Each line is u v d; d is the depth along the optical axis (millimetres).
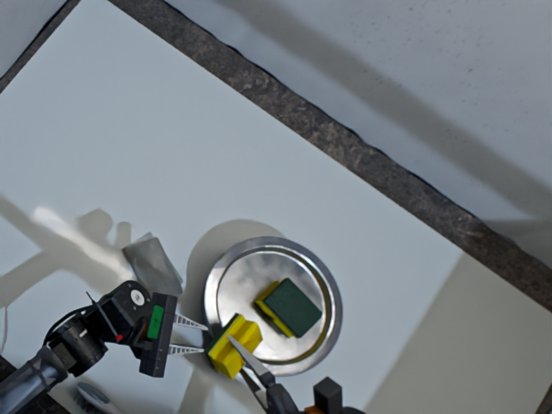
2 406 615
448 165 1037
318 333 939
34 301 1049
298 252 953
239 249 953
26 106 1132
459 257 1076
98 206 1089
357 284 1063
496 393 1024
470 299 1060
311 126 1130
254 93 1144
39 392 627
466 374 1030
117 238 1077
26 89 1139
